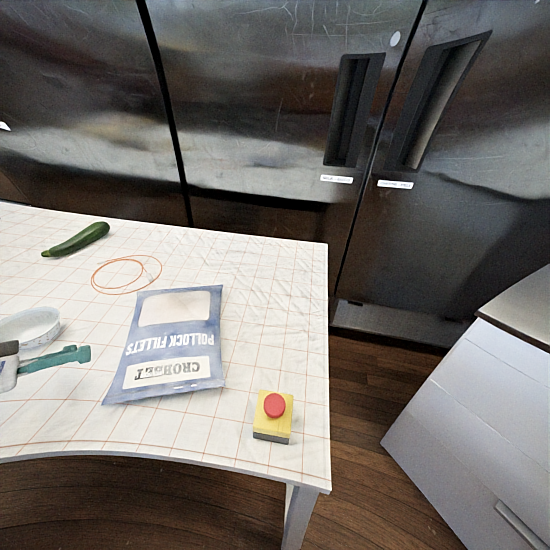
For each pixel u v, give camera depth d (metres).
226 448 0.533
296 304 0.798
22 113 1.124
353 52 0.801
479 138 0.876
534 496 0.834
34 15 0.944
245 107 0.929
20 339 0.691
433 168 0.939
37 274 0.862
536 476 0.802
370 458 1.255
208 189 1.147
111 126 1.067
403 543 1.118
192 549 1.078
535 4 0.755
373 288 1.310
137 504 1.149
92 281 0.845
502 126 0.858
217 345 0.644
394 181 0.985
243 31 0.822
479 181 0.945
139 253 0.948
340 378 1.508
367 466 1.235
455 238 1.078
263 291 0.833
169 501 1.147
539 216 0.993
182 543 1.086
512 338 0.676
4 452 0.553
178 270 0.891
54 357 0.488
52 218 1.081
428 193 0.991
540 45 0.782
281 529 1.101
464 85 0.814
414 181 0.974
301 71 0.843
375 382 1.500
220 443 0.539
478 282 1.184
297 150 0.981
